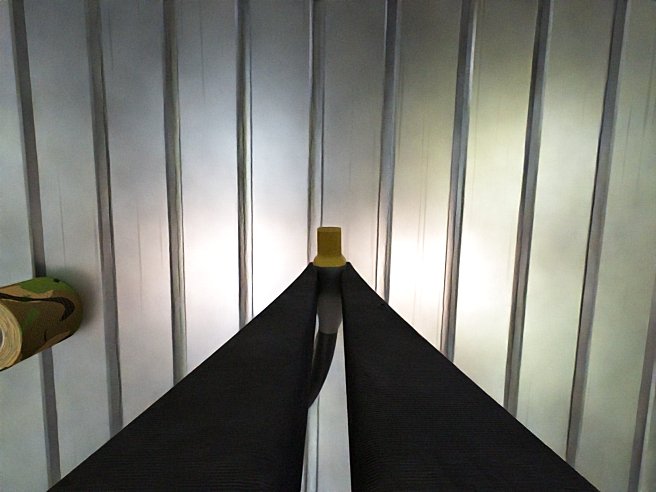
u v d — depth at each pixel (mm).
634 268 250
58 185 246
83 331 258
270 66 235
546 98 237
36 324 217
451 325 261
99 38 246
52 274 253
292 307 84
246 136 253
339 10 231
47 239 250
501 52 233
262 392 50
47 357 267
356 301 88
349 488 272
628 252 249
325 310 123
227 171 244
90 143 242
